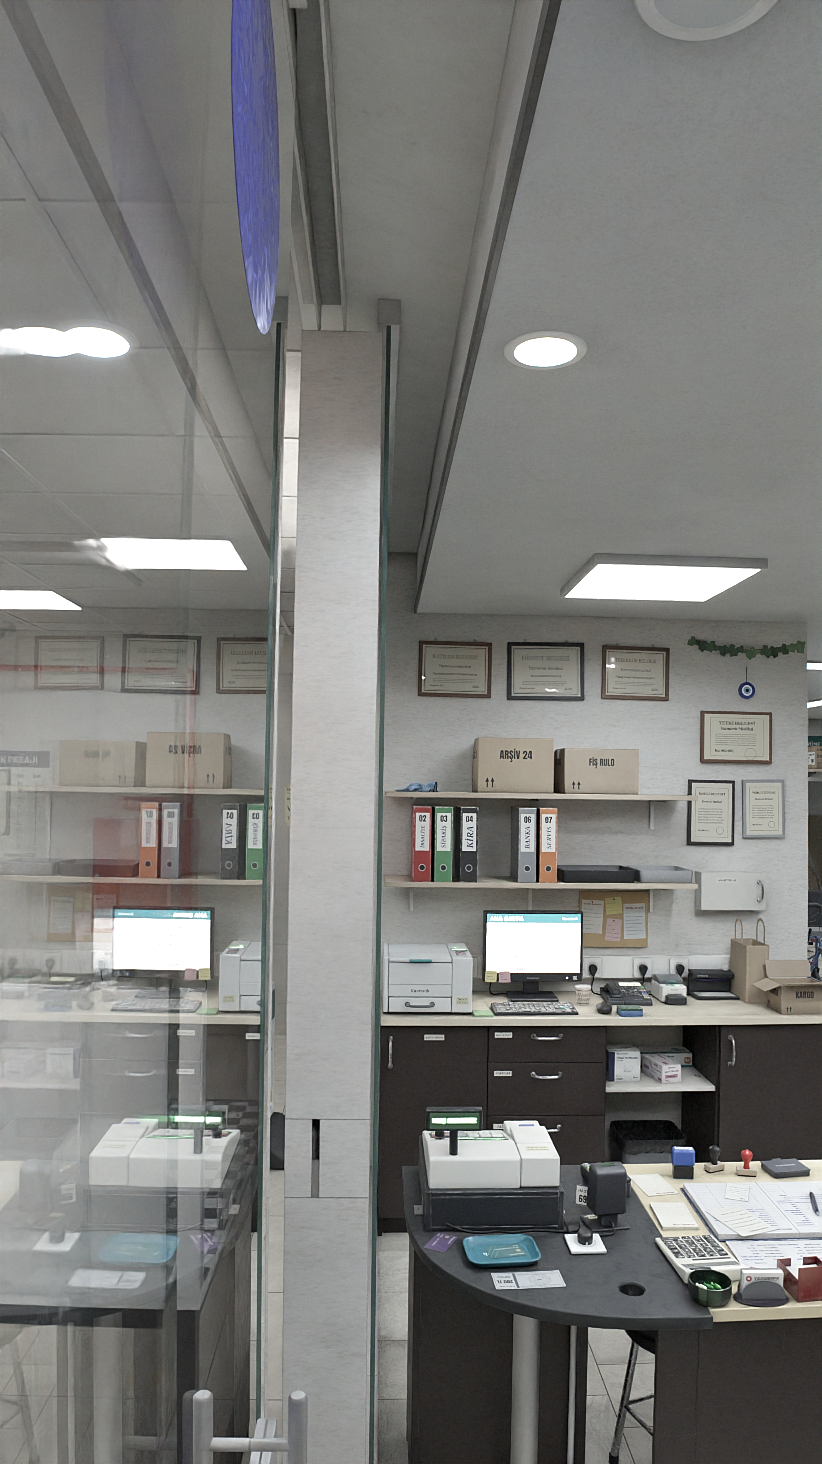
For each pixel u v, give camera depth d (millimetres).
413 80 1356
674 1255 2071
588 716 4289
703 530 2808
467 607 4135
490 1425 2238
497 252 1331
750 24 901
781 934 4279
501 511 2654
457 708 4267
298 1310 1904
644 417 1945
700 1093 3954
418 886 3924
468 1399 2239
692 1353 1929
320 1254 1911
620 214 1237
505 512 2663
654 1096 4191
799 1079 3771
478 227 1676
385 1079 3705
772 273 1371
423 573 3451
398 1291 3282
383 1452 2448
